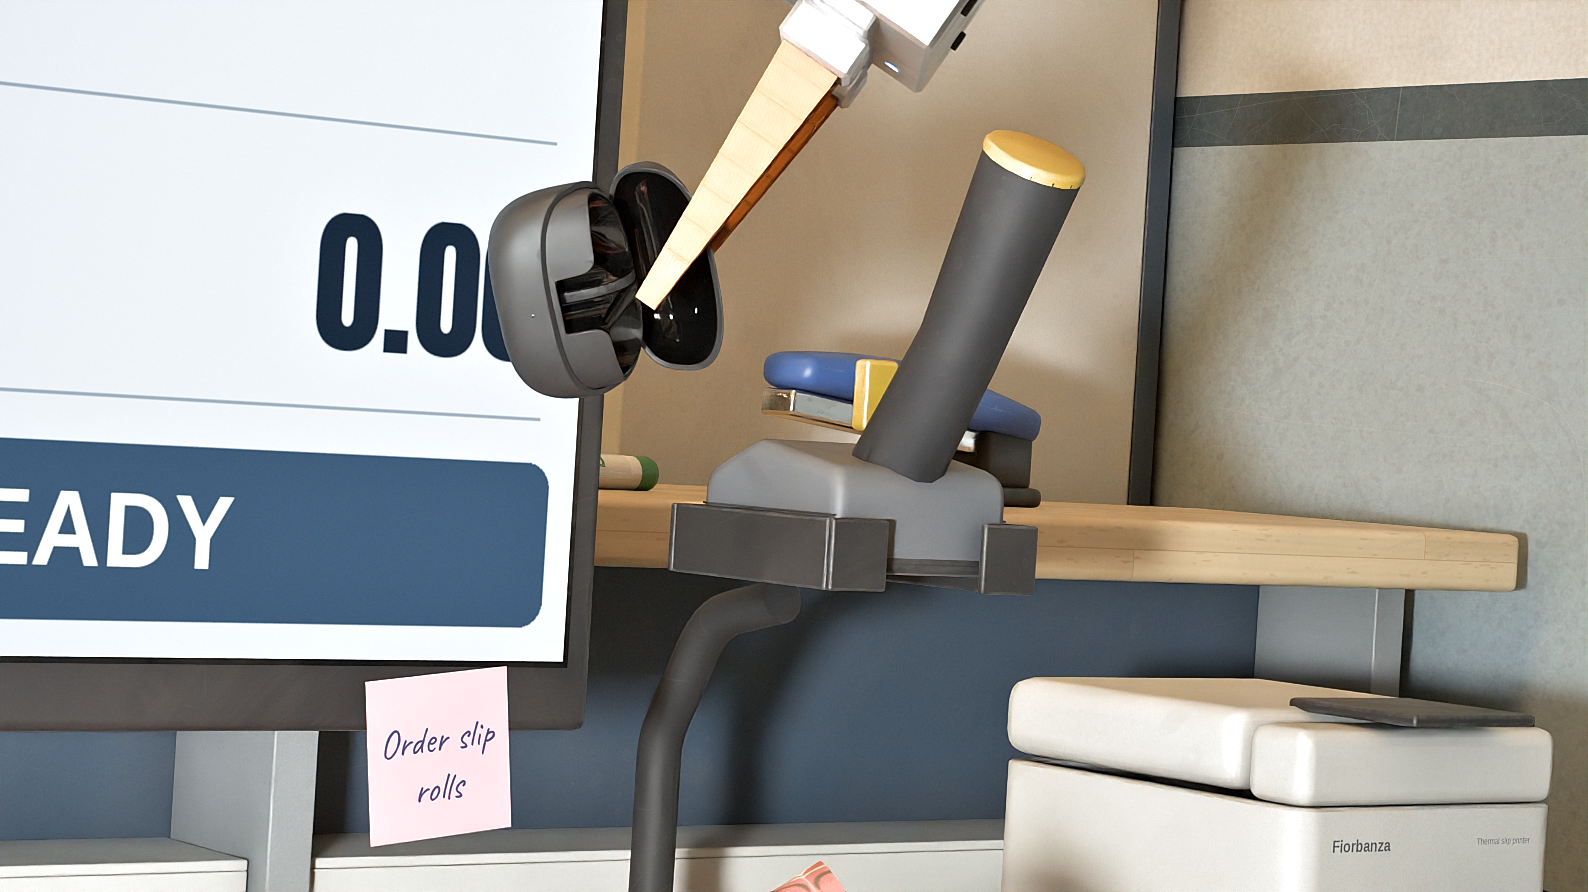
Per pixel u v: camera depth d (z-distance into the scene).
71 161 1.050
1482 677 1.646
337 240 1.102
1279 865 1.262
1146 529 1.471
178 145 1.070
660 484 1.568
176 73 1.069
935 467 1.209
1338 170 1.732
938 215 1.728
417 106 1.117
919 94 1.719
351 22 1.102
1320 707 1.300
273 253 1.090
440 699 1.130
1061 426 1.779
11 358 1.042
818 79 0.977
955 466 1.234
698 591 1.514
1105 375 1.794
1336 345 1.728
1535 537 1.625
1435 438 1.675
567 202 1.000
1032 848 1.364
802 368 1.469
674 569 1.248
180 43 1.069
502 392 1.139
